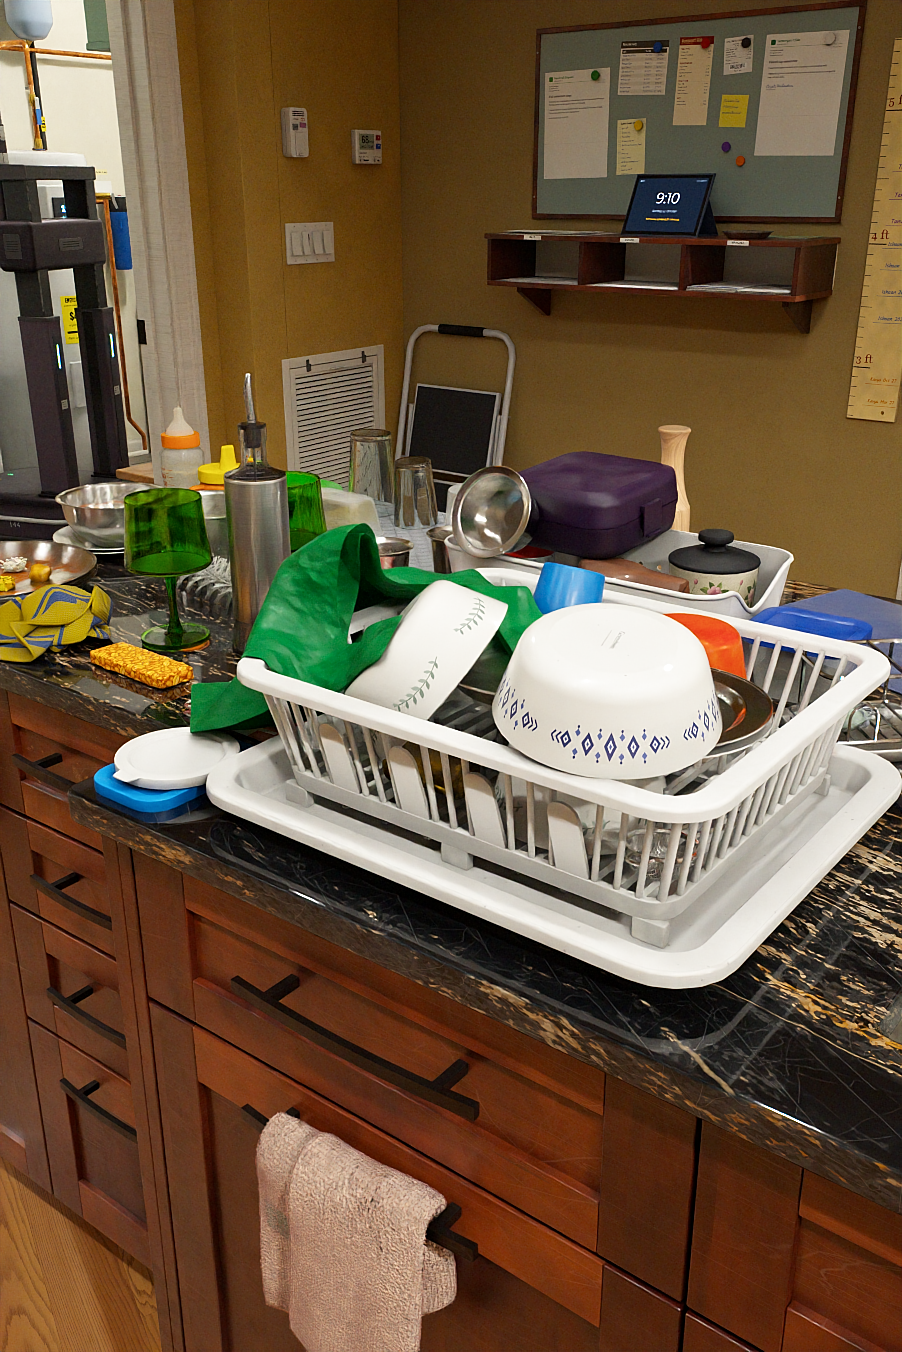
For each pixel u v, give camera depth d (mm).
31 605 1338
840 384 3341
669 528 1355
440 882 836
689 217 3316
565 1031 754
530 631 819
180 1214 1182
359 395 4094
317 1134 968
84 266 4616
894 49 3012
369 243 3962
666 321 3594
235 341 3711
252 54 3431
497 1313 936
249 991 944
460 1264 946
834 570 3509
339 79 3704
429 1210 888
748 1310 765
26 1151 1683
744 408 3528
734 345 3490
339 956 911
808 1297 743
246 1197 1113
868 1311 718
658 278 3562
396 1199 896
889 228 3137
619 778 770
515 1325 927
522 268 3745
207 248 3643
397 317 4149
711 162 3367
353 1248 916
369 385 4114
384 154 3925
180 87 3420
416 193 3992
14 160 5174
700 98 3334
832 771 1023
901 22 2998
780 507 3551
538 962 801
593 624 823
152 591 1524
